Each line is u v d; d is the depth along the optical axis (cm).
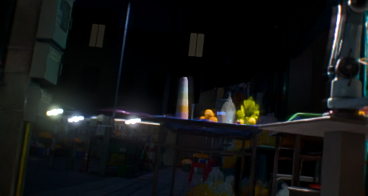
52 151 777.3
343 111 130.7
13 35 317.0
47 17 315.0
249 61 907.4
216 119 295.2
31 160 1007.3
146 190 551.3
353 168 126.7
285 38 717.6
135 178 787.0
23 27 318.1
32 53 314.2
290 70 659.4
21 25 318.4
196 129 344.2
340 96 131.9
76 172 757.6
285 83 660.9
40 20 314.7
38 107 305.4
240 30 656.7
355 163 127.2
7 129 303.6
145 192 519.7
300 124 121.9
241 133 336.3
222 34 658.2
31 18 319.3
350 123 108.5
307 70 658.9
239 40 713.3
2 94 308.6
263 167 670.2
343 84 132.1
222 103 1176.3
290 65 660.9
